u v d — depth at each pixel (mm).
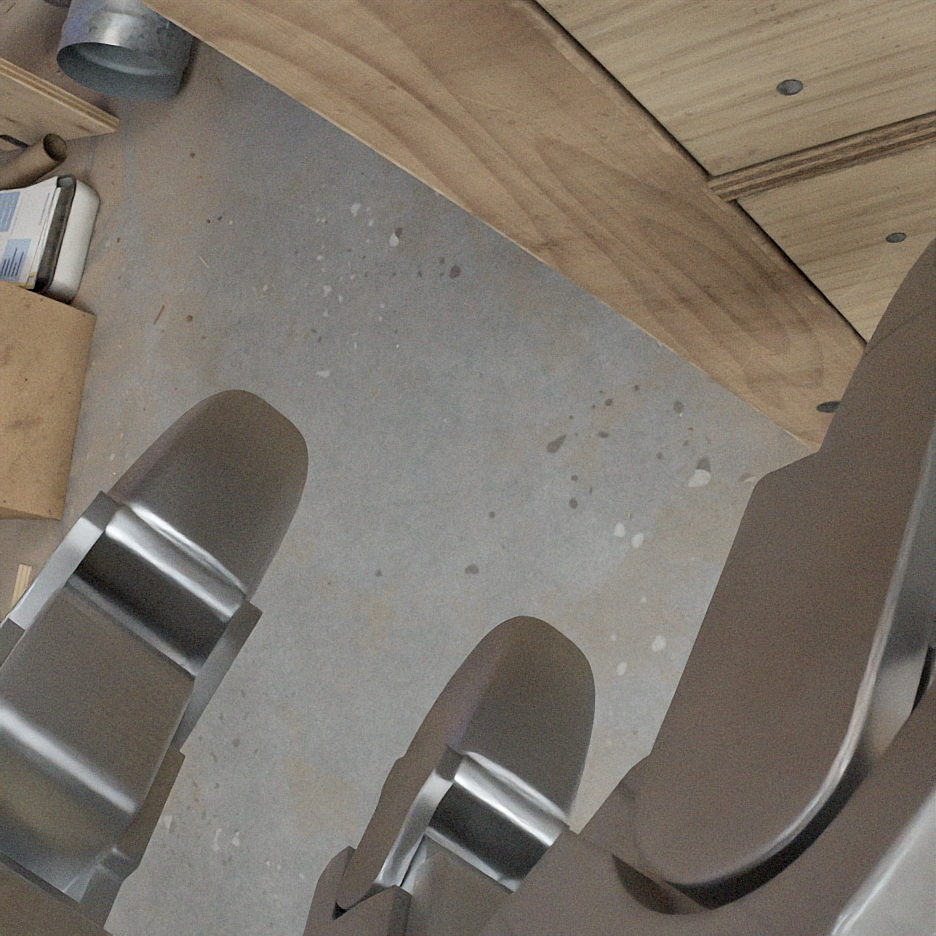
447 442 1034
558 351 986
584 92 370
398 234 1127
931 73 356
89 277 1435
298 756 1057
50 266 1463
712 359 608
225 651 142
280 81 359
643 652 879
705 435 888
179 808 1135
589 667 179
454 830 162
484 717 160
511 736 159
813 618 54
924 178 424
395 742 996
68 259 1420
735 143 403
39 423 1332
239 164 1302
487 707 162
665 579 881
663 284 517
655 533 895
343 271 1161
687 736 56
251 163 1290
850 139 399
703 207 447
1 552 1422
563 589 932
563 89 368
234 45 339
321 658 1066
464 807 157
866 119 385
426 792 151
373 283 1132
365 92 367
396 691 1007
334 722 1041
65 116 1454
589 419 953
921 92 368
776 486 65
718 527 865
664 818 53
